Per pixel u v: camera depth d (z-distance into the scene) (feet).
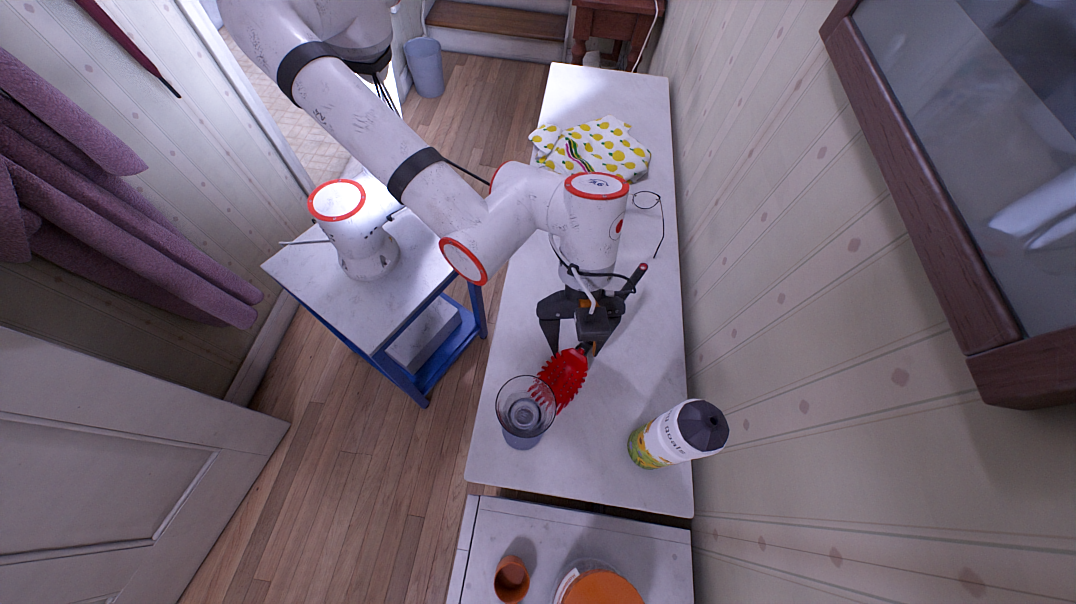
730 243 1.966
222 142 3.626
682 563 1.758
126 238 2.575
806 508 1.197
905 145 0.951
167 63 3.034
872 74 1.091
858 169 1.193
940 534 0.816
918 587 0.844
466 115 7.204
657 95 3.436
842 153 1.272
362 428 4.364
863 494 1.009
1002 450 0.733
